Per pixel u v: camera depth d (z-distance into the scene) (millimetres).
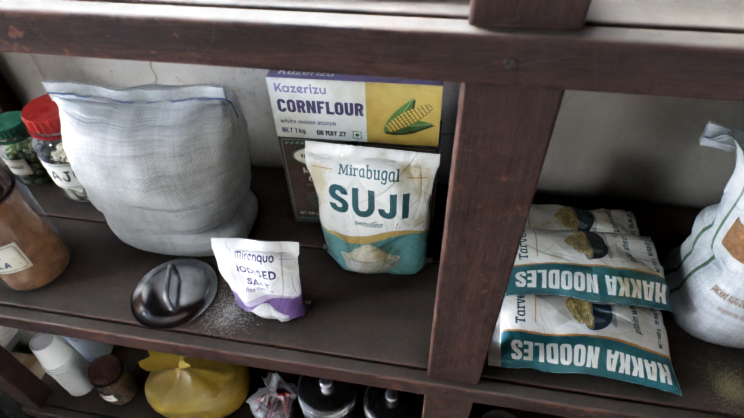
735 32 291
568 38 291
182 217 727
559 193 902
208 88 643
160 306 736
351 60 325
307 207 832
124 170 657
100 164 656
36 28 352
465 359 603
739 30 290
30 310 748
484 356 590
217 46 336
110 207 727
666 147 793
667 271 745
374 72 329
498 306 512
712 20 297
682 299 693
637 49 287
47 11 341
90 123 654
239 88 860
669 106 742
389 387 676
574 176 868
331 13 323
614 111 764
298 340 697
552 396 631
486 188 398
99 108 663
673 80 296
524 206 405
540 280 678
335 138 712
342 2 331
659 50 285
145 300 746
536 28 298
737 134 602
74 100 669
